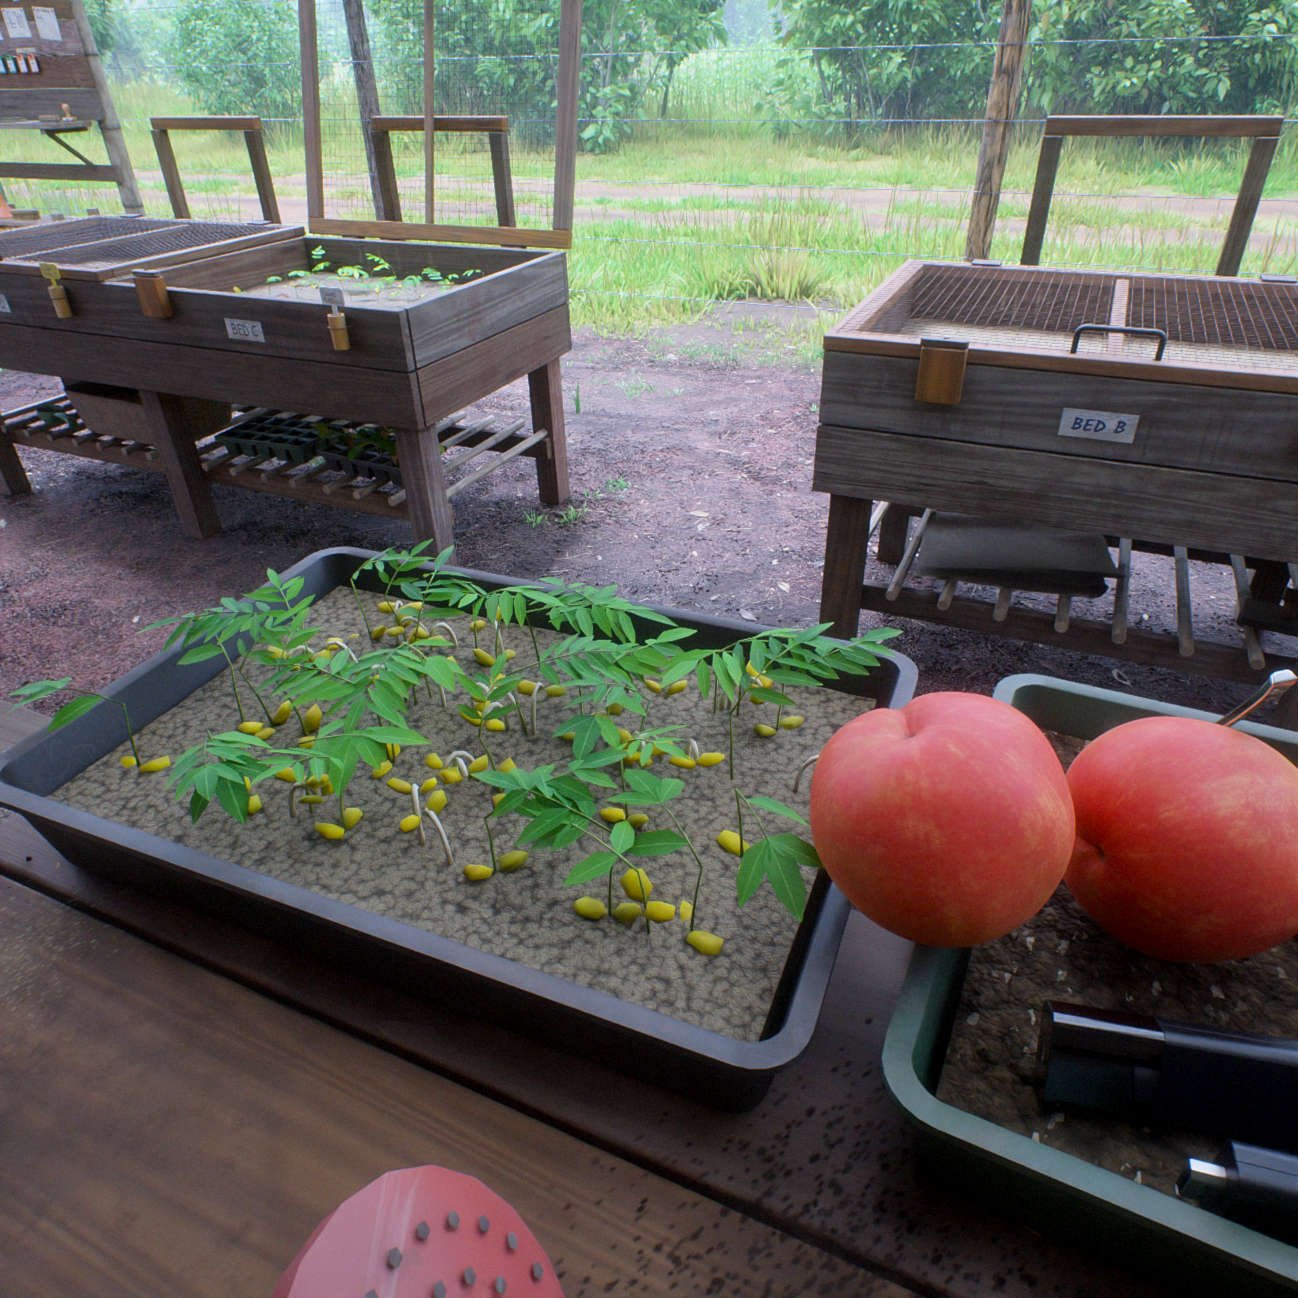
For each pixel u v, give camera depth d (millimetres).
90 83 4521
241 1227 295
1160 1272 265
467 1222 112
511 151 12399
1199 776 288
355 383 2045
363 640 519
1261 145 1820
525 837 334
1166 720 312
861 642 422
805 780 413
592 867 322
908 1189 300
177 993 370
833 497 1735
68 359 2413
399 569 495
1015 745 279
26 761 411
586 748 374
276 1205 300
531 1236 123
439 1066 344
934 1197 298
